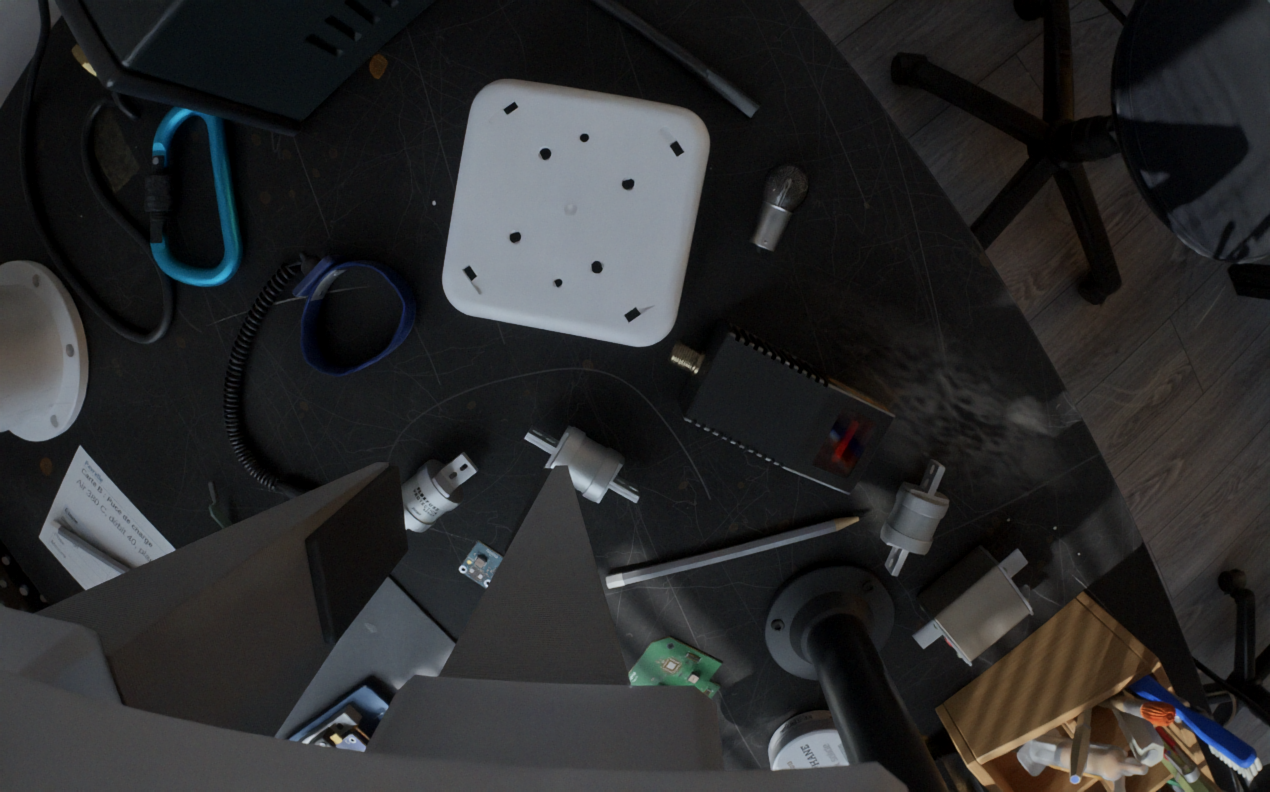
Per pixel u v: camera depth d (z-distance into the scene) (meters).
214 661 0.061
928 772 0.231
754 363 0.307
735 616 0.382
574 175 0.297
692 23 0.314
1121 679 0.300
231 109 0.258
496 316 0.314
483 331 0.351
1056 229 1.024
